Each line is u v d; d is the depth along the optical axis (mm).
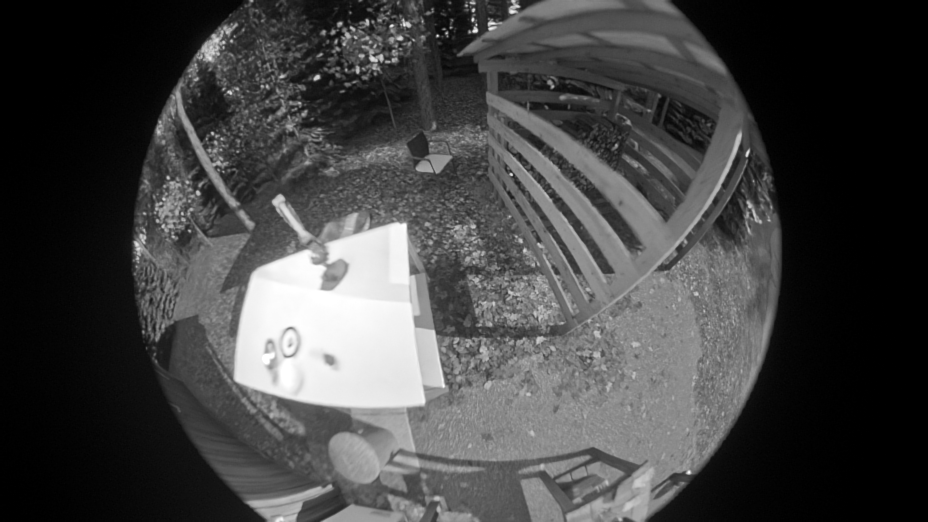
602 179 754
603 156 2088
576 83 3059
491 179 2552
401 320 981
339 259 1214
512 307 1812
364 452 750
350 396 745
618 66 835
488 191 2838
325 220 2966
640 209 573
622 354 1321
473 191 2868
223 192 2286
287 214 988
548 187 2432
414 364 842
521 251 2169
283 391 715
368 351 890
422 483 891
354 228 2406
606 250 853
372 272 1178
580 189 2590
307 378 787
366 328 966
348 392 757
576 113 1995
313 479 690
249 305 1104
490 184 2724
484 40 925
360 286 1127
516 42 791
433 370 1353
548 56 1121
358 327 972
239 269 2650
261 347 882
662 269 1711
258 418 1019
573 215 2357
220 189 2176
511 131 1536
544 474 798
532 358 1506
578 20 322
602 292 935
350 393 755
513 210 2091
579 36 575
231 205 2623
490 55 1173
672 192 1442
